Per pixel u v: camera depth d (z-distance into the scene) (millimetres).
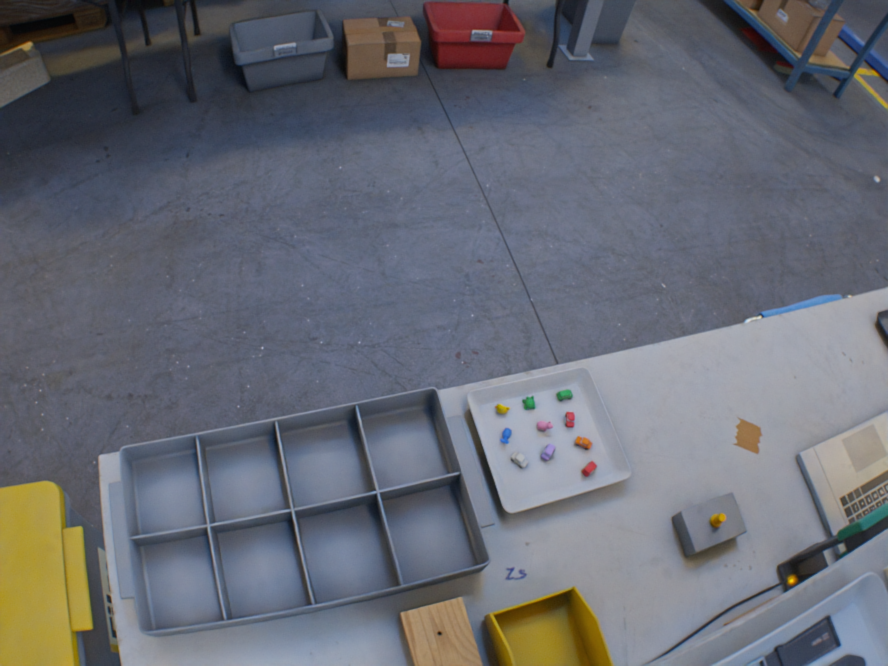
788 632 293
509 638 629
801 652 290
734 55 3002
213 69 2319
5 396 1453
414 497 712
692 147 2384
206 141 2065
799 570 692
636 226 2065
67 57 2345
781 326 929
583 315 1828
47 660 561
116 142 2033
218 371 1591
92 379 1525
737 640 300
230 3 2660
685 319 1870
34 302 1628
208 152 2034
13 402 1448
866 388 885
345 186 2002
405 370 1660
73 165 1953
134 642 576
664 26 3034
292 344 1662
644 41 2870
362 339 1696
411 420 765
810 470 774
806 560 700
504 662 588
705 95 2656
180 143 2050
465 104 2322
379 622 633
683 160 2321
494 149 2188
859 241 2258
